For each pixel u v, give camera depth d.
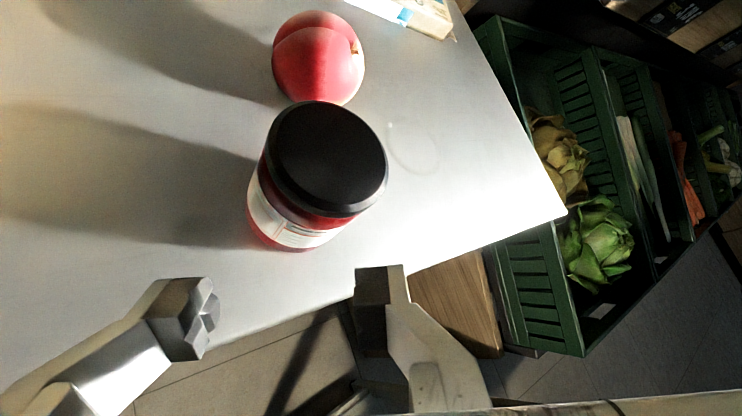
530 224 0.351
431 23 0.386
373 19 0.359
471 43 0.454
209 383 0.861
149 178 0.185
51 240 0.153
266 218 0.174
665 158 0.982
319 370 1.008
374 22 0.357
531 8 0.661
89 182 0.170
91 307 0.151
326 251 0.222
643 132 1.017
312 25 0.208
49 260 0.150
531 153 0.414
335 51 0.209
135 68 0.206
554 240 0.522
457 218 0.298
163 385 0.813
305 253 0.214
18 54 0.177
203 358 0.876
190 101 0.216
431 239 0.273
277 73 0.222
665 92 1.254
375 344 0.086
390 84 0.328
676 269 2.639
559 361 1.543
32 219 0.153
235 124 0.226
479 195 0.327
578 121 0.837
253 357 0.935
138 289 0.163
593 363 1.660
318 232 0.171
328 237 0.190
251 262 0.195
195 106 0.216
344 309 1.125
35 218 0.154
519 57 0.719
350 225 0.239
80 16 0.202
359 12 0.351
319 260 0.217
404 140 0.305
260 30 0.271
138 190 0.180
